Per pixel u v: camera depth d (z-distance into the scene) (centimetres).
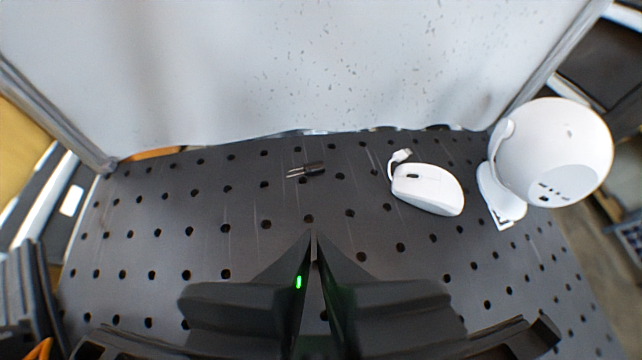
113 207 20.9
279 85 23.8
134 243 18.8
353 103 27.4
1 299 8.9
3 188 26.3
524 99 27.2
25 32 8.0
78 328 11.8
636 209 95.3
